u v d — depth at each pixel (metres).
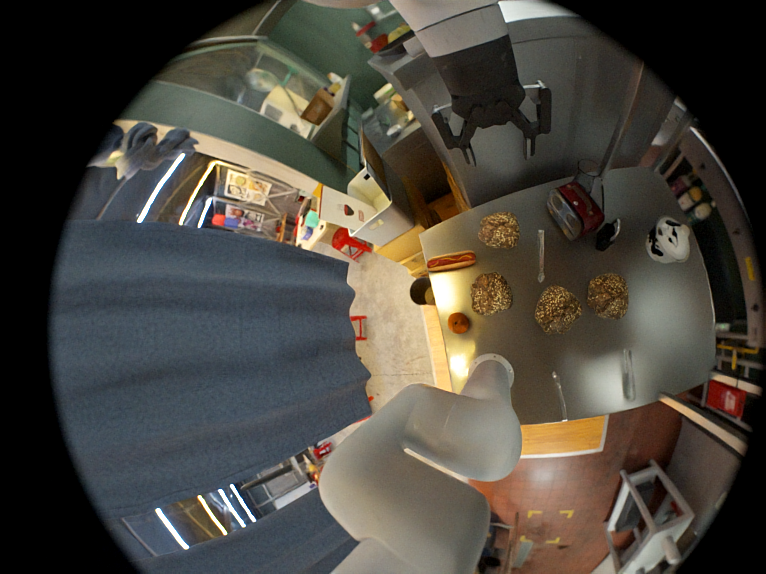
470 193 0.351
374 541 0.053
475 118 0.079
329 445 3.232
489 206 0.345
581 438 0.614
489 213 0.349
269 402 0.251
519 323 0.338
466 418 0.142
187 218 0.979
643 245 0.117
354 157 0.863
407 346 1.729
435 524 0.058
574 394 0.256
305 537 0.170
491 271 0.368
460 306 0.423
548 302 0.271
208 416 0.143
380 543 0.051
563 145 0.136
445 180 1.030
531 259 0.307
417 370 1.671
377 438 0.129
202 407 0.144
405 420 0.161
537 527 0.769
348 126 0.829
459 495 0.077
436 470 0.107
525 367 0.331
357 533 0.058
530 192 0.273
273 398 0.266
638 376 0.150
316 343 0.400
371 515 0.065
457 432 0.135
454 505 0.069
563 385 0.274
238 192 1.627
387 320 1.873
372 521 0.062
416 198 0.651
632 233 0.131
